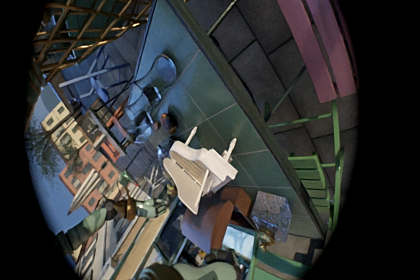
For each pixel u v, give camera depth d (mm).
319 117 757
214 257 208
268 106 1085
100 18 1174
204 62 258
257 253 803
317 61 361
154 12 262
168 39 279
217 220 375
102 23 1241
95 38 394
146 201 526
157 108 479
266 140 269
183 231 504
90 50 412
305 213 313
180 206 2206
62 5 269
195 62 270
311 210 302
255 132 275
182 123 432
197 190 343
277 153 277
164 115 434
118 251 5134
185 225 499
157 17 265
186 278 140
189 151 322
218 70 248
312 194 629
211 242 354
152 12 265
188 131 436
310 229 334
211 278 147
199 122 373
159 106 462
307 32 343
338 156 617
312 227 324
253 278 764
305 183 622
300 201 301
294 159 592
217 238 363
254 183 375
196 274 146
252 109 267
